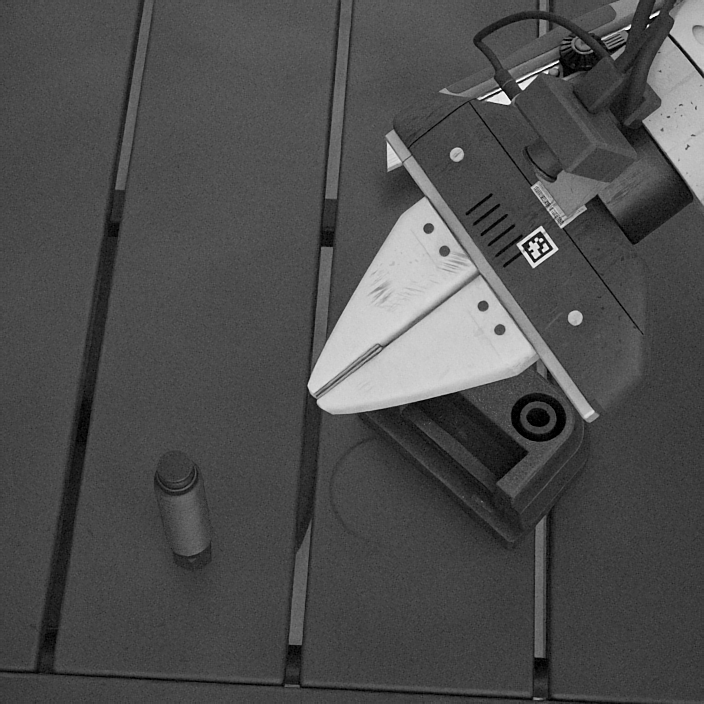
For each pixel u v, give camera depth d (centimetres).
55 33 93.3
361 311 72.1
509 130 71.1
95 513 79.2
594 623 76.3
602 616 76.5
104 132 90.0
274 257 86.0
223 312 84.5
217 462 80.4
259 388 82.3
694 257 85.9
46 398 82.2
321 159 89.0
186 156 89.2
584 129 63.1
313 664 75.5
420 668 75.4
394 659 75.6
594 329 68.2
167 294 85.0
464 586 77.2
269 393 82.2
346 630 76.3
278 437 81.0
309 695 74.7
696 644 75.8
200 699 74.6
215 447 80.8
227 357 83.2
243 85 91.4
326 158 89.2
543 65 90.2
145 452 80.7
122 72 91.9
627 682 75.0
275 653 75.7
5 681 75.1
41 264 85.9
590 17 91.2
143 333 83.9
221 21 93.6
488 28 72.7
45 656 85.4
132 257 86.1
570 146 63.3
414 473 80.1
